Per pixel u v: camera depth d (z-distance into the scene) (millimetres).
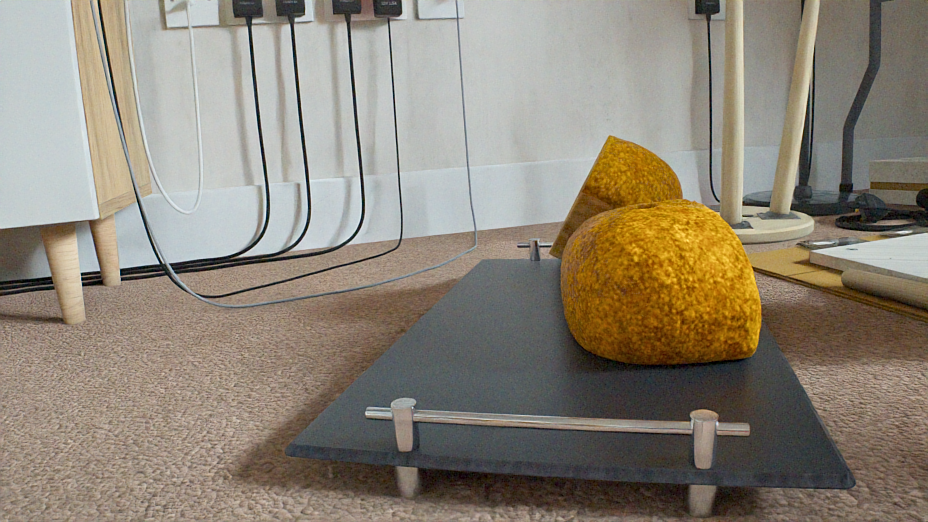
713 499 337
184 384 570
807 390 484
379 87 1197
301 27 1137
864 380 492
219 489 395
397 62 1199
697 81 1399
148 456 439
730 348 466
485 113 1268
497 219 1298
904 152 1611
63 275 764
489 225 1295
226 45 1104
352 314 762
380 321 729
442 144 1253
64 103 689
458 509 364
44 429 485
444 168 1262
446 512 362
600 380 460
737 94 980
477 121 1266
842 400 462
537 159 1318
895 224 1109
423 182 1239
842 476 317
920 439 396
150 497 387
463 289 731
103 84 804
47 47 673
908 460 374
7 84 667
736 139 1002
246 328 729
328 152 1190
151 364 625
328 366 599
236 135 1136
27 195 693
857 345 566
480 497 375
